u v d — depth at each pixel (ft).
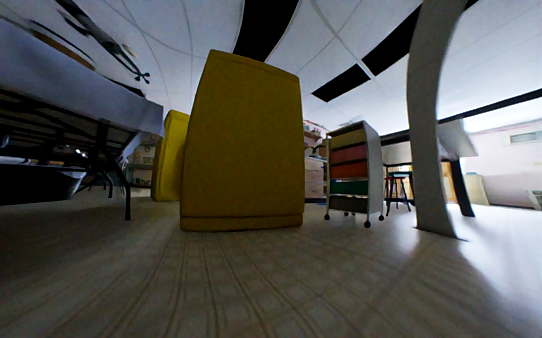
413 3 4.038
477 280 1.144
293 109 3.275
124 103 1.702
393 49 4.849
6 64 1.282
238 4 3.742
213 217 2.428
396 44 4.729
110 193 4.329
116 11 4.405
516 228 3.417
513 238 2.538
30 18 5.414
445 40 2.366
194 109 2.346
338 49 4.835
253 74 2.910
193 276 1.009
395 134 2.844
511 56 6.057
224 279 1.050
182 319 0.597
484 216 4.695
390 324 0.649
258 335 0.548
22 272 1.047
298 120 3.303
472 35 5.055
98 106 1.511
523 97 8.413
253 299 0.819
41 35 1.543
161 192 5.155
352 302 0.730
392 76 5.844
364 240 1.870
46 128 3.247
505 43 5.567
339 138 3.513
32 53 1.353
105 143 1.816
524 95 8.275
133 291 0.739
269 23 4.129
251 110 2.812
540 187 10.666
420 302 0.801
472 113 9.122
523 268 1.529
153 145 15.008
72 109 2.177
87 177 11.968
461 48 5.313
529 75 7.085
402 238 1.763
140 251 1.189
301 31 4.313
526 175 10.851
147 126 2.064
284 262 1.431
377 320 0.650
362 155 2.870
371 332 0.601
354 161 3.259
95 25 2.013
